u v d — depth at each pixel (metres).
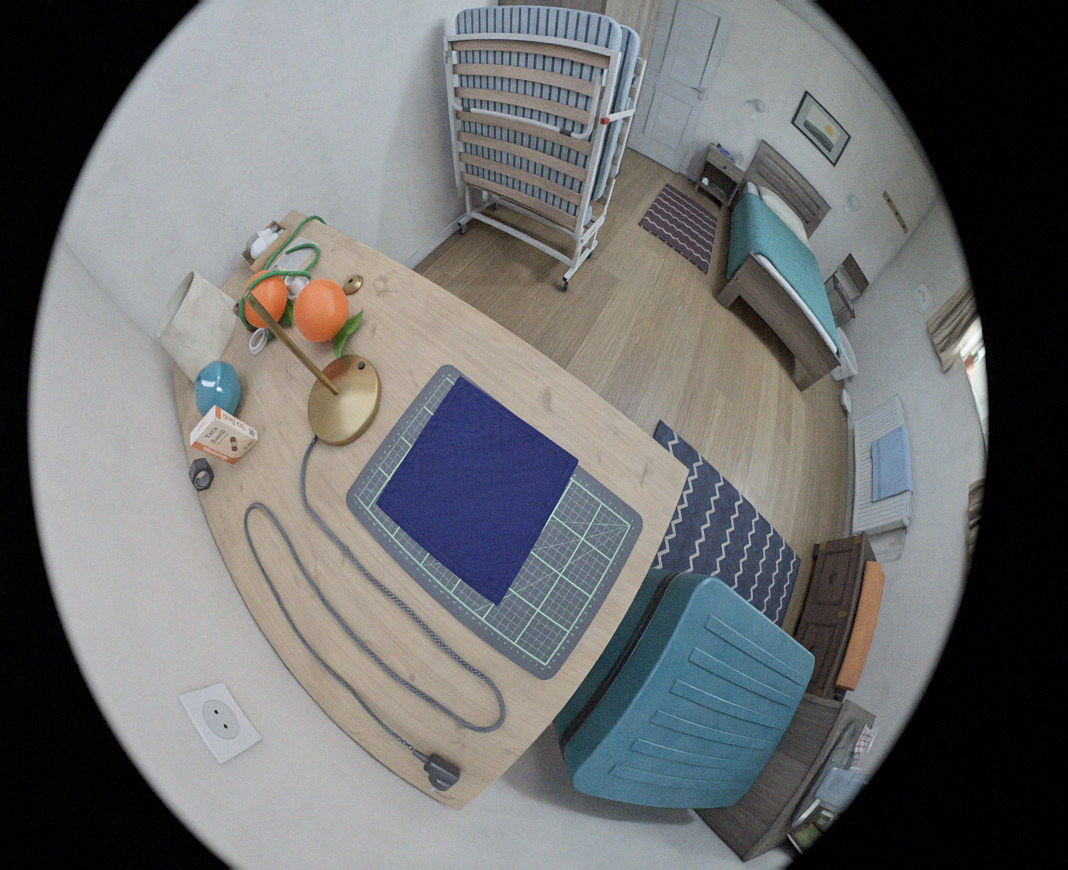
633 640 0.414
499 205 1.669
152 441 0.242
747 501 1.069
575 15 0.337
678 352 1.331
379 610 0.300
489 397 0.391
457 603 0.308
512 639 0.295
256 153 0.403
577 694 0.434
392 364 0.409
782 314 1.142
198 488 0.297
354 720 0.238
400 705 0.257
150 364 0.309
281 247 0.511
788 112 0.702
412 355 0.414
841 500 1.051
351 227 0.955
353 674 0.265
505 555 0.328
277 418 0.376
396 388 0.396
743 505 1.064
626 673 0.362
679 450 1.151
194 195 0.288
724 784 0.177
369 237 1.075
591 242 1.363
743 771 0.180
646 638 0.385
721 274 1.601
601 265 1.503
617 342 1.328
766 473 1.128
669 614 0.373
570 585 0.318
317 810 0.082
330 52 0.328
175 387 0.390
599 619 0.306
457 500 0.347
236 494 0.329
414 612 0.303
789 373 1.360
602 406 0.396
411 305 0.445
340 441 0.355
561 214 1.084
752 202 1.348
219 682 0.127
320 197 0.737
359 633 0.287
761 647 0.299
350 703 0.248
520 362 0.414
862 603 0.397
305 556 0.313
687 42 0.836
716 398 1.256
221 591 0.248
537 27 0.424
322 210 0.781
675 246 1.626
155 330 0.351
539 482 0.357
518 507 0.347
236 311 0.367
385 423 0.379
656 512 0.350
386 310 0.442
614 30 0.335
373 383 0.381
